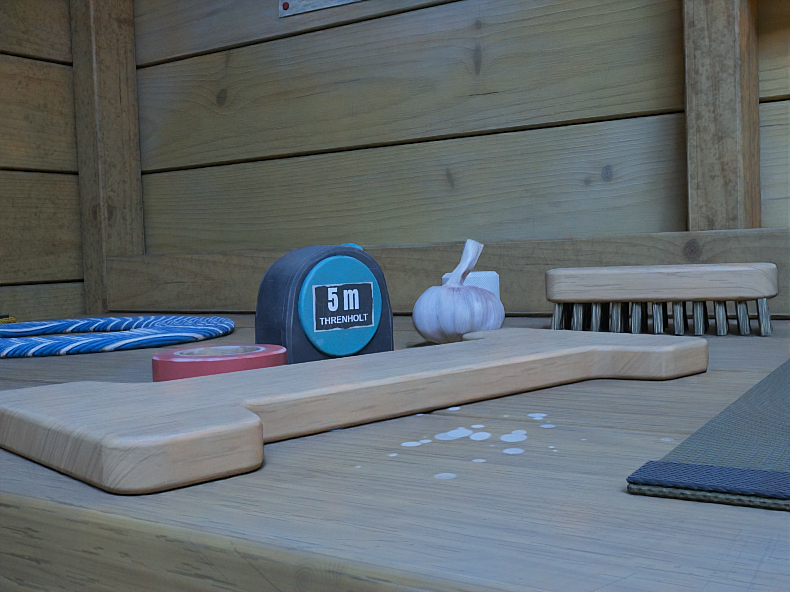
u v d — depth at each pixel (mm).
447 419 332
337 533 202
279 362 412
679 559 177
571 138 869
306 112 1046
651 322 704
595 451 272
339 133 1021
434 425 322
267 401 299
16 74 1101
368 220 1006
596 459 262
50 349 611
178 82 1158
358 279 478
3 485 257
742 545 184
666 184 821
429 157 958
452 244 835
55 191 1146
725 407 336
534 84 886
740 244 694
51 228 1141
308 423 309
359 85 1002
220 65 1116
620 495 224
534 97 887
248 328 791
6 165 1089
